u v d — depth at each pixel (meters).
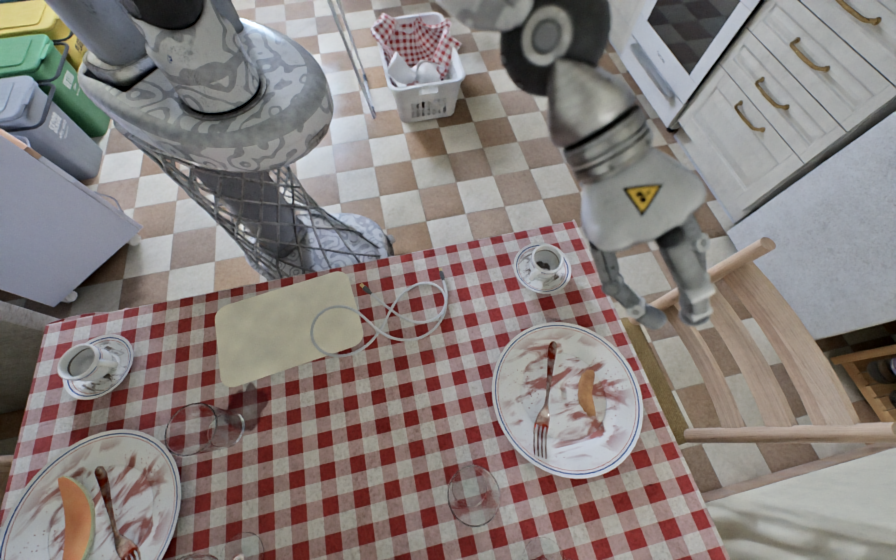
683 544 0.527
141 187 1.748
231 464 0.569
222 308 0.677
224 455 0.574
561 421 0.592
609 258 0.312
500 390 0.599
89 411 0.602
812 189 1.234
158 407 0.605
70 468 0.552
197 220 1.669
